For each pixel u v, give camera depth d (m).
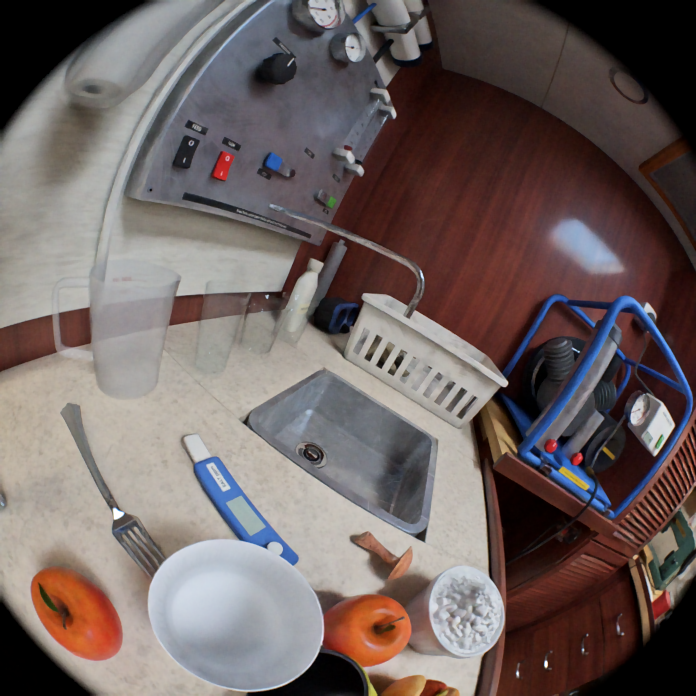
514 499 0.758
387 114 0.339
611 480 0.398
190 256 0.314
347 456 0.441
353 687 0.065
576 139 0.338
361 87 0.256
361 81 0.244
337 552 0.186
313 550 0.180
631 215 0.335
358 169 0.390
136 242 0.221
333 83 0.217
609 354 0.294
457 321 0.712
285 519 0.196
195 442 0.206
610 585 0.271
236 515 0.164
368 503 0.250
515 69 0.242
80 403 0.165
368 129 0.363
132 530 0.115
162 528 0.133
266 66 0.124
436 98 0.496
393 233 0.713
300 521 0.201
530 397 0.611
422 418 0.485
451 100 0.480
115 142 0.111
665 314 0.332
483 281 0.650
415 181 0.637
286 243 0.502
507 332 0.658
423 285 0.275
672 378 0.270
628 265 0.405
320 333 0.644
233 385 0.323
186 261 0.313
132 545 0.107
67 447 0.124
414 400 0.533
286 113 0.216
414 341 0.495
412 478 0.390
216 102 0.139
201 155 0.179
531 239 0.553
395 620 0.098
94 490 0.118
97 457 0.141
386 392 0.516
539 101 0.320
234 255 0.396
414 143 0.592
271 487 0.220
